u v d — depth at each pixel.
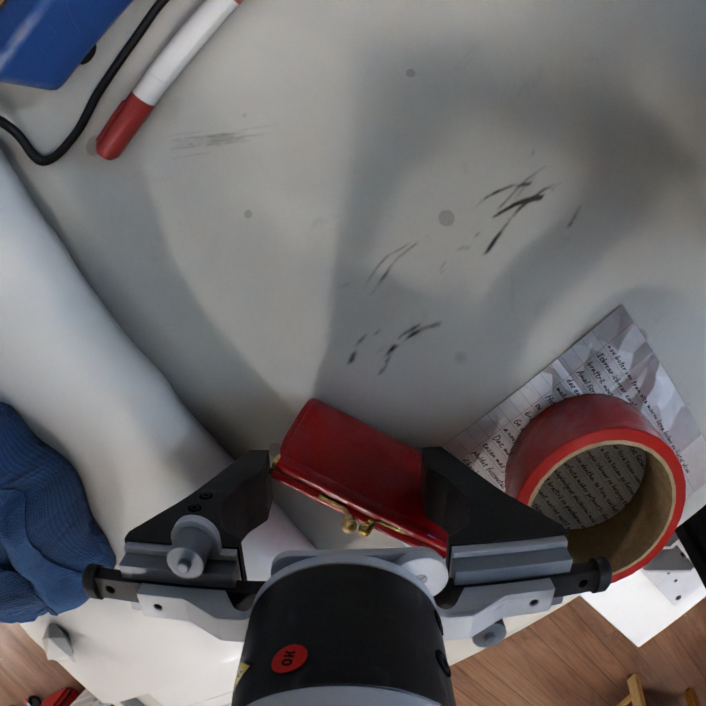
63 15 0.206
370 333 0.279
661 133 0.224
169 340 0.301
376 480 0.246
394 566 0.141
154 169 0.276
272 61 0.250
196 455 0.277
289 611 0.122
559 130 0.235
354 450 0.255
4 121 0.258
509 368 0.271
